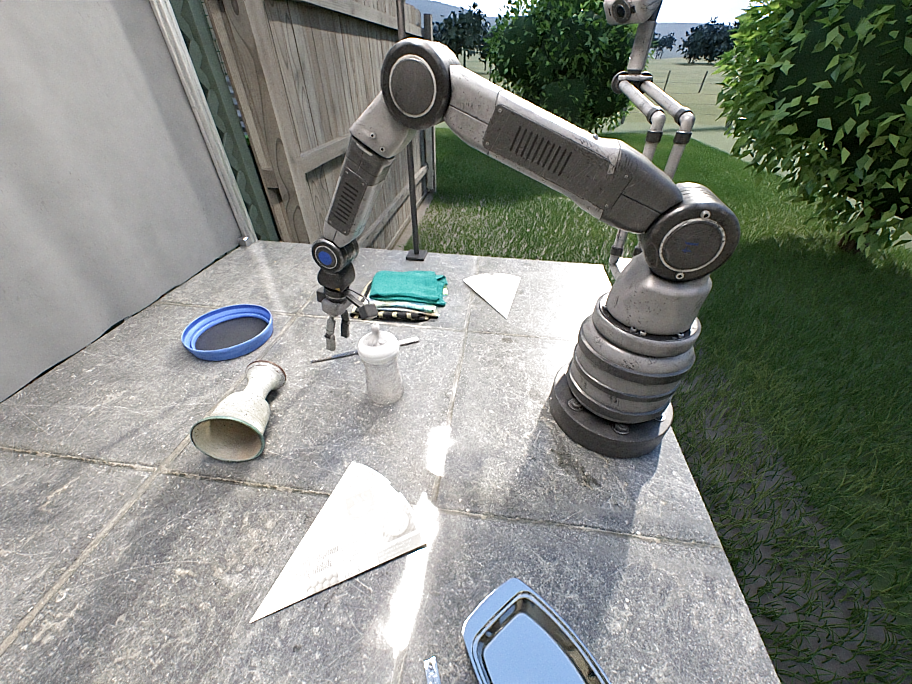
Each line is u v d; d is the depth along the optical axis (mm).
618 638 390
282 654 375
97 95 745
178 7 1022
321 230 2004
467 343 795
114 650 375
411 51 358
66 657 370
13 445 569
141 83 835
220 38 1200
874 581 1186
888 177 2560
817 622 1132
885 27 2069
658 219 395
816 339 2275
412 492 518
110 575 429
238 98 1304
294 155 1475
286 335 807
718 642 389
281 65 1531
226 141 1240
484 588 425
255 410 545
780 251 3366
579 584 430
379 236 3010
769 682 364
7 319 642
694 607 414
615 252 676
